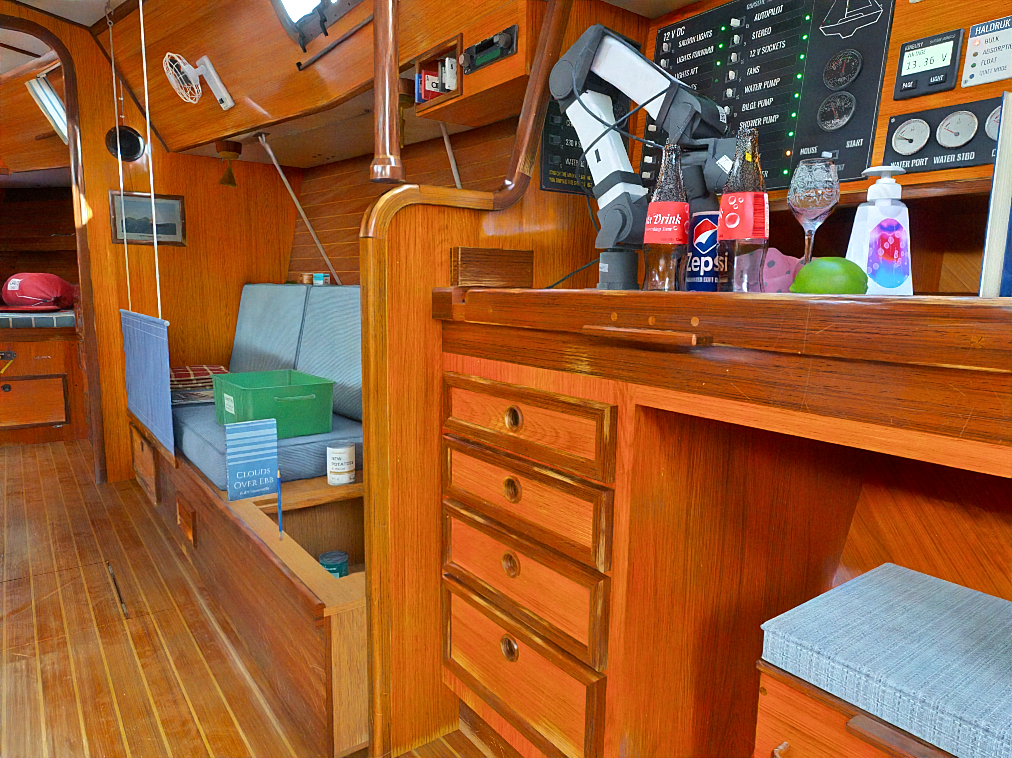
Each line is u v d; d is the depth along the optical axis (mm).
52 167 3580
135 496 2719
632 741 907
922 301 536
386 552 1159
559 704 968
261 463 1726
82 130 2685
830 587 1191
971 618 780
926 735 630
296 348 2570
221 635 1659
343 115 2210
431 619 1249
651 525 871
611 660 891
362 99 2016
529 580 1004
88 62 2667
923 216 1134
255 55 2156
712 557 963
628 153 1388
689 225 854
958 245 1183
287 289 2702
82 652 1574
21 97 3324
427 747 1268
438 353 1182
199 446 1901
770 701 766
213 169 2989
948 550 1082
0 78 3311
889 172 733
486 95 1440
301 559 1341
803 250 1413
